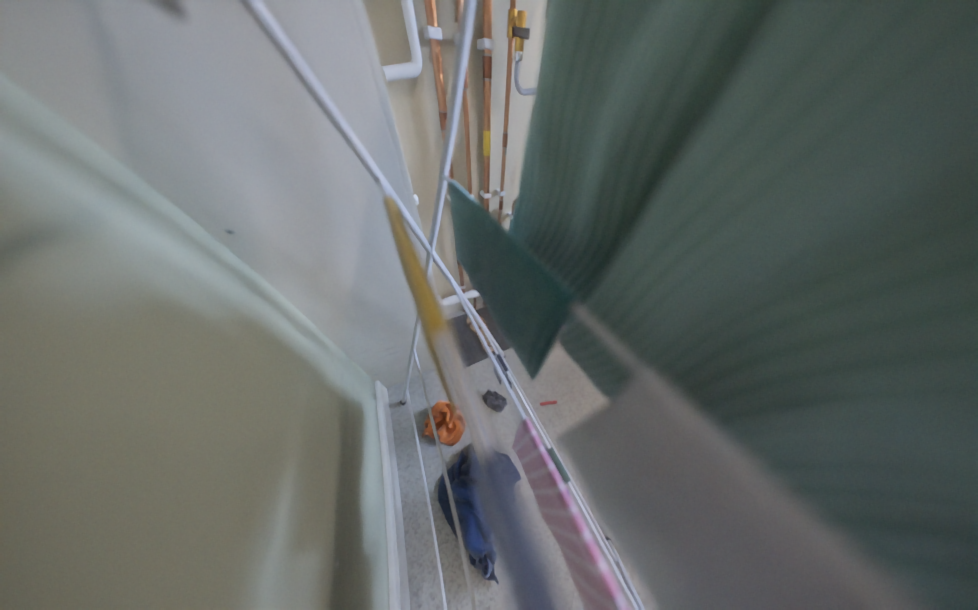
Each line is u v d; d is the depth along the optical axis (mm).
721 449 87
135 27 226
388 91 504
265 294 384
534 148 206
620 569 478
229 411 264
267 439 297
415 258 162
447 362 107
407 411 793
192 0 226
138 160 268
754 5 96
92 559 169
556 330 185
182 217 299
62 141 233
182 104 255
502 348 1005
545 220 235
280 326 391
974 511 91
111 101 243
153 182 281
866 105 70
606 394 211
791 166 81
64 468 167
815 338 97
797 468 121
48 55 224
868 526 110
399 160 363
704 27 103
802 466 119
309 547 315
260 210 331
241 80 258
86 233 216
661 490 114
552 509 268
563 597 543
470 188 701
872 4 68
